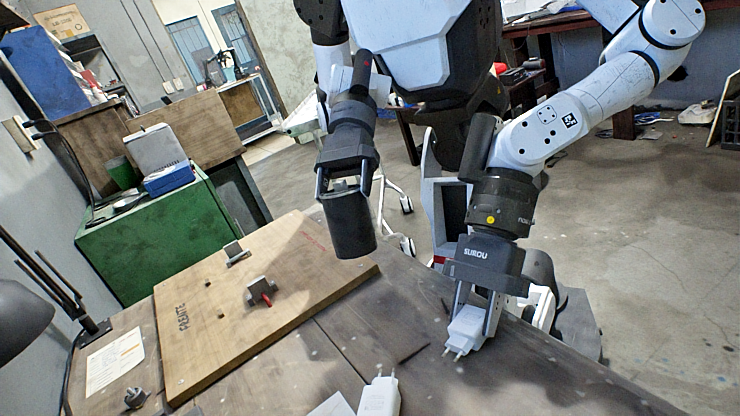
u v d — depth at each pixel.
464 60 0.758
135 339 0.830
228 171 2.049
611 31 0.616
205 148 1.917
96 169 1.718
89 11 3.929
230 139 1.966
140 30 4.169
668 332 1.339
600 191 2.176
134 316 0.920
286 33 4.775
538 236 2.008
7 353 0.362
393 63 0.805
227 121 1.941
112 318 0.947
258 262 0.916
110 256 1.342
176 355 0.706
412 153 3.291
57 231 1.213
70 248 1.237
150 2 4.161
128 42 4.140
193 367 0.662
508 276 0.507
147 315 0.905
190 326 0.773
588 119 0.538
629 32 0.570
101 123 1.691
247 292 0.816
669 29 0.525
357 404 0.519
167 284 0.969
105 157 1.725
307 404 0.544
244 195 2.117
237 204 2.108
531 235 2.033
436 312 0.619
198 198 1.443
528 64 2.646
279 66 4.882
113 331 0.891
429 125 0.893
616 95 0.549
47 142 1.682
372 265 0.756
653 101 2.809
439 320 0.602
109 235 1.327
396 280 0.722
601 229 1.901
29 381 0.687
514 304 0.947
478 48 0.758
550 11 2.828
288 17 4.722
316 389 0.562
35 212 1.133
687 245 1.644
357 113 0.722
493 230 0.532
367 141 0.711
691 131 2.417
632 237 1.787
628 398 0.418
